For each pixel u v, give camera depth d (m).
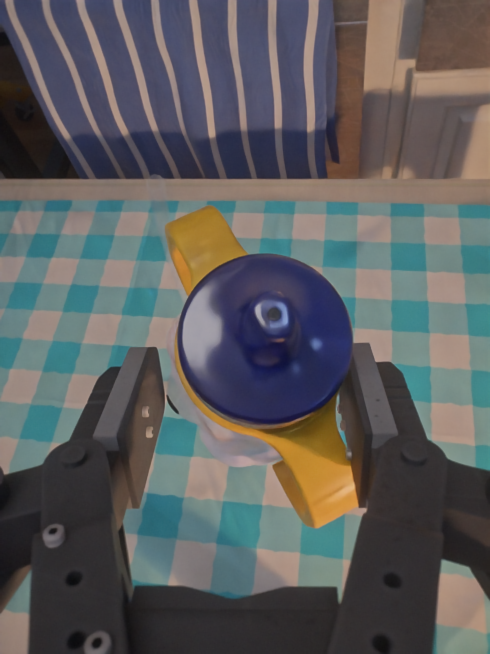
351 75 0.736
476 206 0.584
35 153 1.155
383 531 0.079
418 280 0.548
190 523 0.462
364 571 0.074
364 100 0.826
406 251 0.568
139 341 0.561
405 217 0.590
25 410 0.540
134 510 0.474
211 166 0.795
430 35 0.683
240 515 0.459
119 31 0.643
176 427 0.507
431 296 0.537
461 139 0.845
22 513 0.098
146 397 0.129
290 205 0.623
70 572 0.076
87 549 0.079
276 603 0.077
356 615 0.068
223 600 0.078
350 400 0.125
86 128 0.789
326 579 0.425
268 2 0.588
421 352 0.509
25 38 0.664
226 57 0.659
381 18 0.711
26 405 0.542
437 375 0.495
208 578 0.438
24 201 0.691
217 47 0.651
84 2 0.617
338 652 0.064
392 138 0.884
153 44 0.639
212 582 0.436
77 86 0.723
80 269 0.621
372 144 0.900
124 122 0.769
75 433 0.116
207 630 0.074
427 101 0.790
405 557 0.075
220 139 0.766
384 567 0.074
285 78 0.672
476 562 0.098
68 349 0.568
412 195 0.605
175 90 0.699
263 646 0.071
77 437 0.115
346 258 0.574
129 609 0.077
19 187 0.706
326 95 0.723
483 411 0.473
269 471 0.474
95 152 0.835
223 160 0.797
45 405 0.539
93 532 0.081
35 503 0.100
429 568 0.073
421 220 0.585
